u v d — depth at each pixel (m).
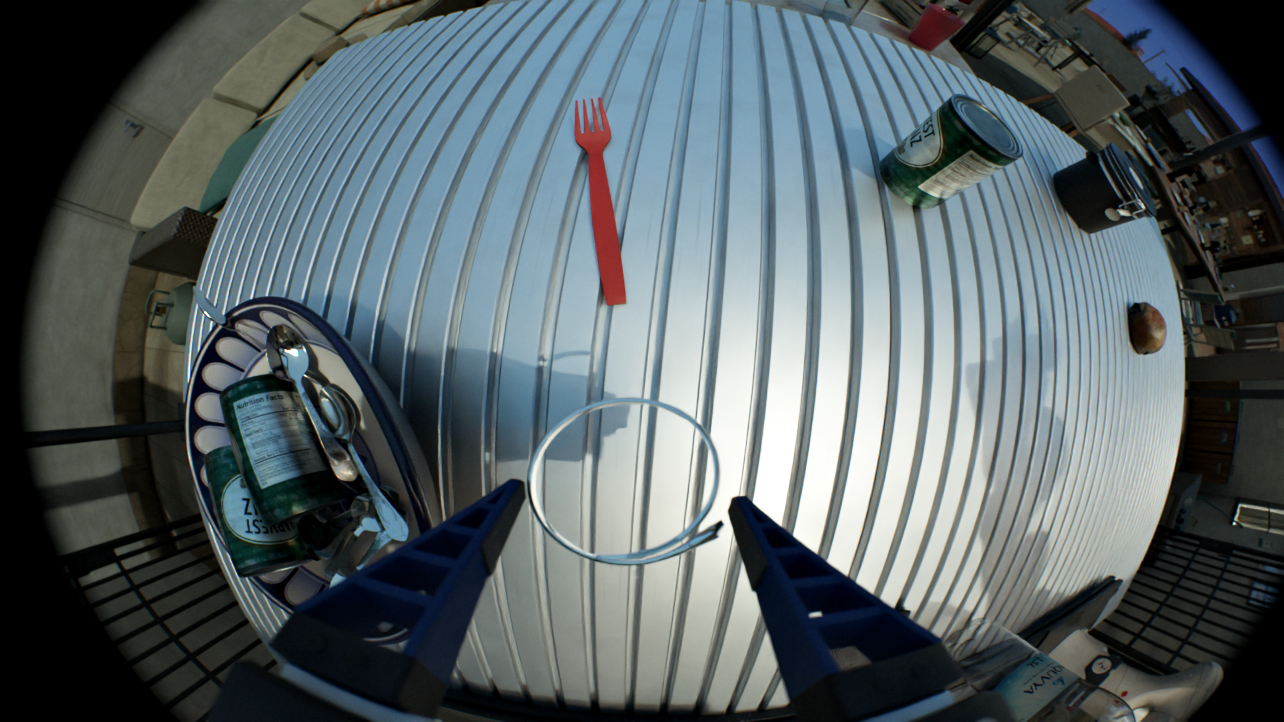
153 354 0.757
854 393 0.248
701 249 0.237
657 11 0.242
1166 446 0.310
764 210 0.254
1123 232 0.302
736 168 0.241
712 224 0.239
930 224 0.254
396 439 0.141
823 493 0.240
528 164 0.229
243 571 0.096
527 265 0.228
